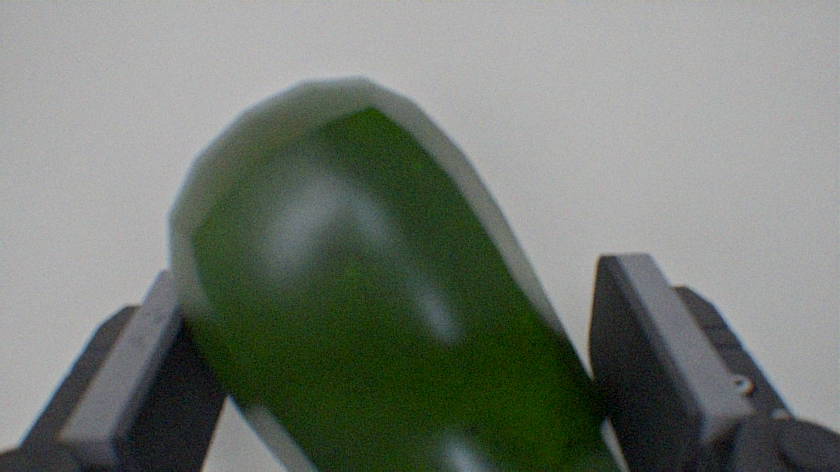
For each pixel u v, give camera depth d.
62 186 0.122
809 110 0.137
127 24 0.121
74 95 0.121
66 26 0.120
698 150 0.135
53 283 0.123
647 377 0.083
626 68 0.132
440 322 0.078
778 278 0.140
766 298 0.140
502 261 0.084
